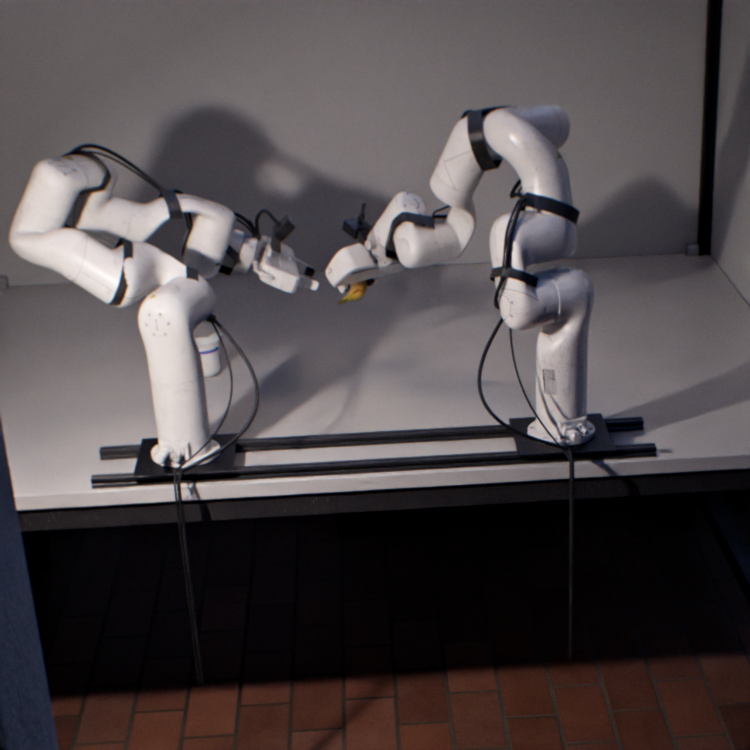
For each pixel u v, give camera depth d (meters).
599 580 4.169
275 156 3.900
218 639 3.943
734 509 4.500
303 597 4.126
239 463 2.975
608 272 3.974
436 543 4.384
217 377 3.382
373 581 4.195
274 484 2.902
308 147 3.897
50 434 3.124
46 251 2.782
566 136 2.870
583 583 4.156
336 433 3.093
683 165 3.997
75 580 4.241
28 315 3.784
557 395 2.912
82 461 3.002
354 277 3.211
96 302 3.860
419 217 3.082
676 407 3.169
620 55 3.858
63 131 3.830
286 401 3.249
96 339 3.619
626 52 3.856
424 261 3.080
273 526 4.504
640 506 4.561
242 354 2.890
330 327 3.653
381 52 3.807
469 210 3.021
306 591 4.155
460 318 3.687
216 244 3.065
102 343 3.593
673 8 3.817
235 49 3.775
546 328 2.899
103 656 3.883
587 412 3.157
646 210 4.043
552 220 2.792
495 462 2.932
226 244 3.083
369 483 2.917
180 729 3.587
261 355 3.497
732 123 3.770
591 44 3.840
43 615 4.074
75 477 2.937
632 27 3.829
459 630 3.953
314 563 4.295
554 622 3.977
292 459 2.986
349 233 3.231
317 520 4.532
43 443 3.084
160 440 2.899
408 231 3.064
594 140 3.949
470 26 3.796
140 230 2.982
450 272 4.006
